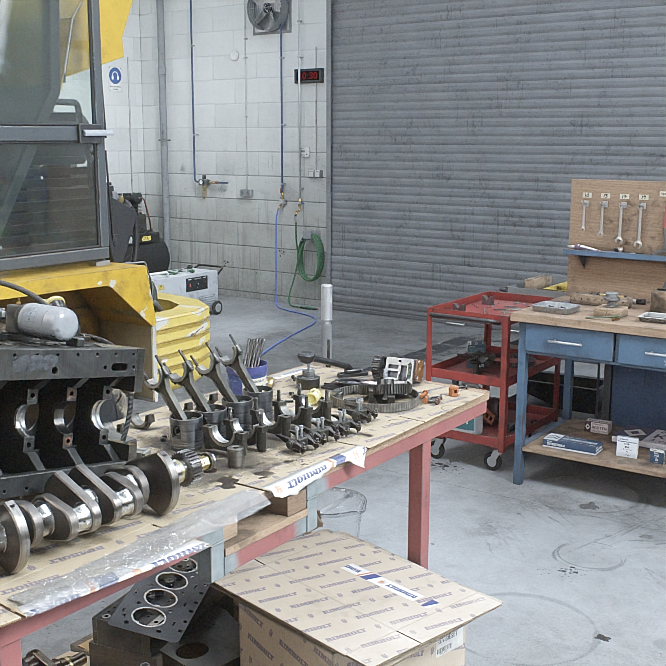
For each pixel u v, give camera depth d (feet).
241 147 34.441
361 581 9.533
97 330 15.003
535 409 18.663
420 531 10.041
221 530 7.399
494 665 10.709
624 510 15.188
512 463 17.403
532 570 13.080
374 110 30.906
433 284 30.558
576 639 11.262
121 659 9.535
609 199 16.786
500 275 29.188
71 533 6.367
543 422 17.919
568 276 17.435
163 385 8.843
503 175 28.687
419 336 28.574
